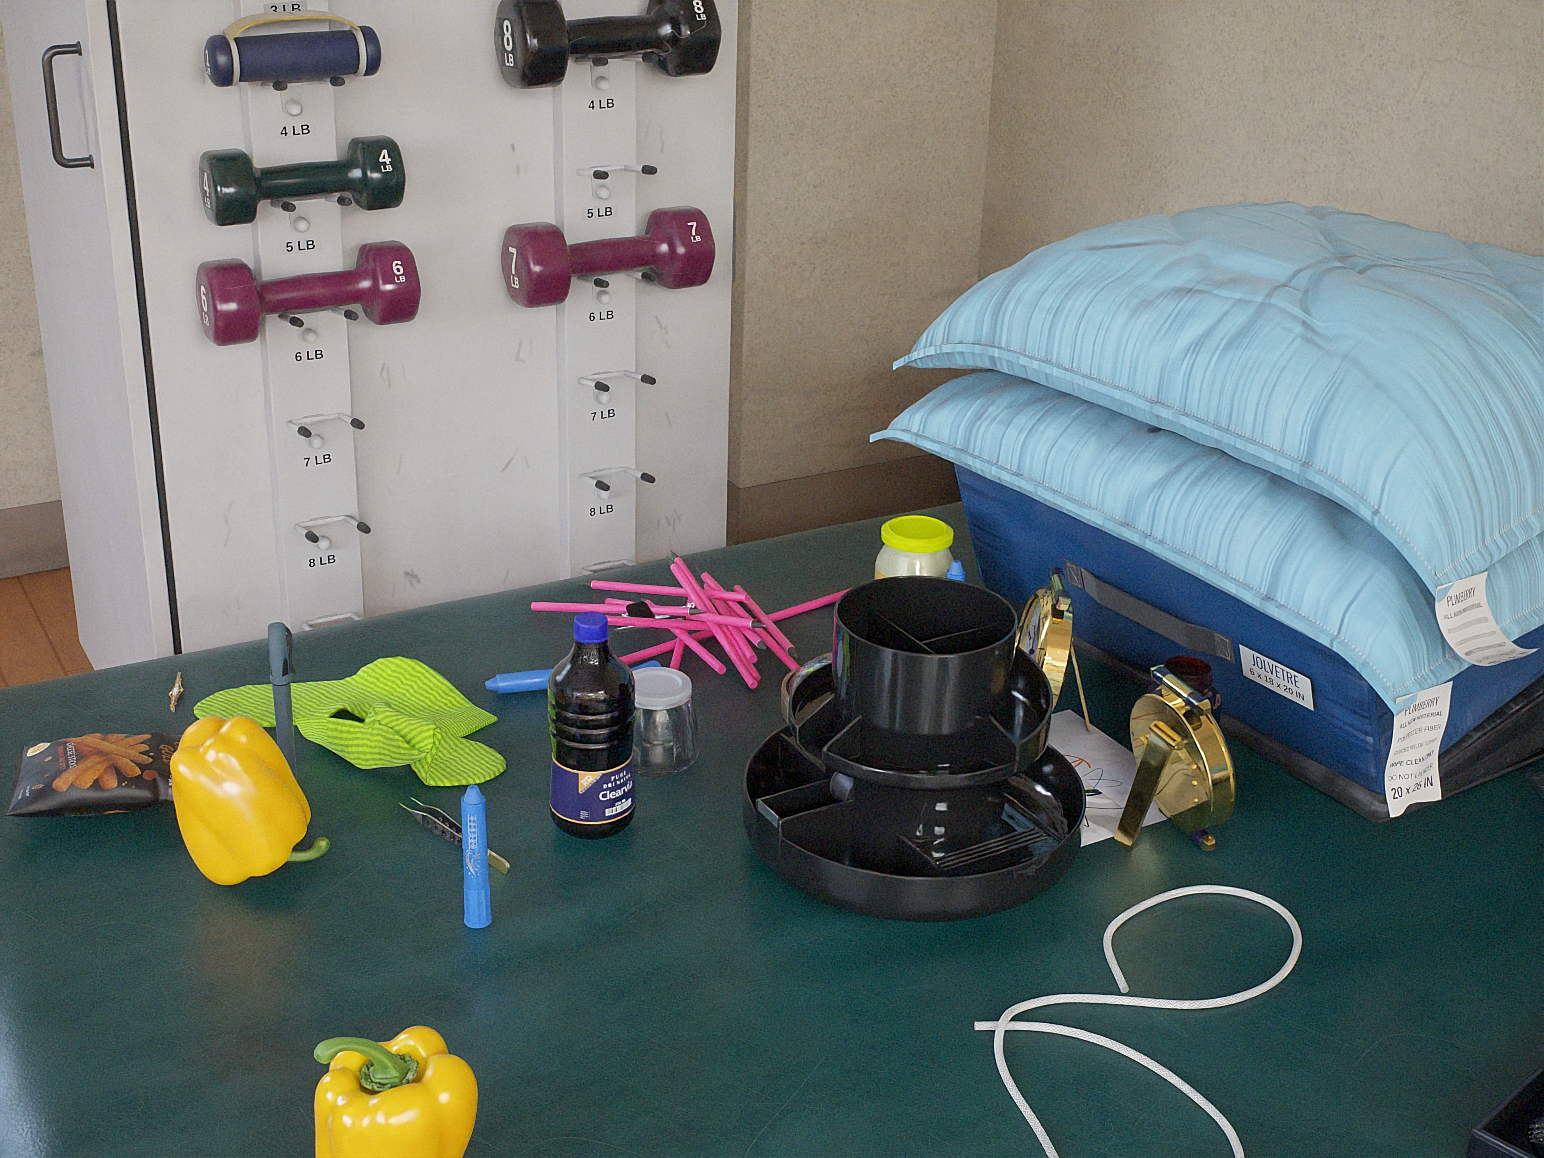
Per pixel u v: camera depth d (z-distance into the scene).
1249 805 1.536
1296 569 1.429
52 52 1.819
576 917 1.379
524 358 2.117
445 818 1.469
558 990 1.307
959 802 1.399
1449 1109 1.223
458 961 1.330
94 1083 1.211
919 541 1.688
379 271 1.926
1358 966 1.353
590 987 1.311
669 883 1.420
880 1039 1.272
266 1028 1.266
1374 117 2.401
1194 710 1.419
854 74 2.941
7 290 2.859
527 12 1.897
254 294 1.872
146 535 1.995
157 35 1.817
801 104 2.918
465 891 1.356
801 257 3.017
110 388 2.002
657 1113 1.203
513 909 1.386
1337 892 1.432
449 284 2.045
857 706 1.386
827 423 3.156
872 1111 1.211
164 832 1.458
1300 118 2.508
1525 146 2.216
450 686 1.647
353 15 1.895
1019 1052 1.263
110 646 2.287
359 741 1.534
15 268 2.853
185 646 2.058
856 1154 1.177
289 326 1.955
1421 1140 1.197
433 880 1.414
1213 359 1.493
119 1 1.791
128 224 1.871
